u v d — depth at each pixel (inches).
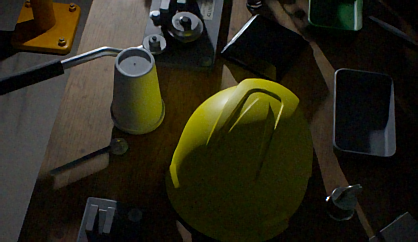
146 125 39.73
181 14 43.02
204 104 35.33
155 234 36.79
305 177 34.21
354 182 38.32
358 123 40.47
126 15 46.29
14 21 94.22
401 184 38.16
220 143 32.85
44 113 84.90
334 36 44.50
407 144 39.70
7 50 91.14
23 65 89.53
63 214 37.63
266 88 34.59
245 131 32.54
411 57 43.54
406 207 37.31
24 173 79.91
